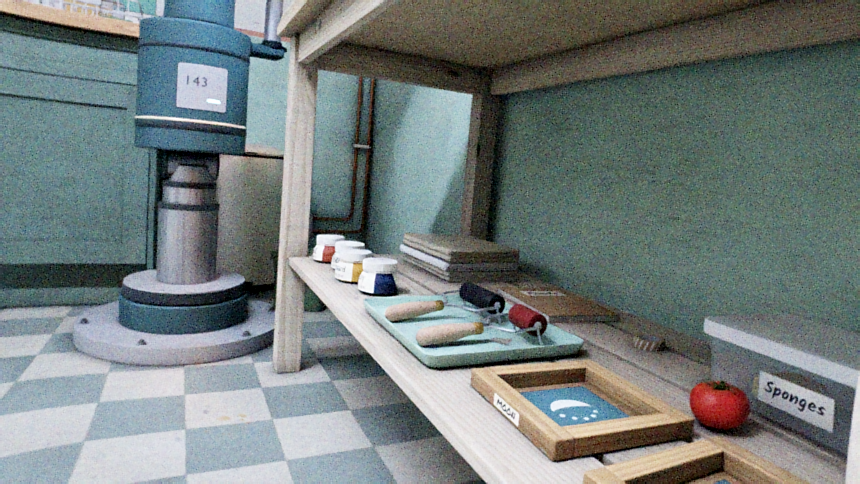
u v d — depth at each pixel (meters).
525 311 0.792
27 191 1.599
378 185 2.539
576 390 0.636
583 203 1.241
